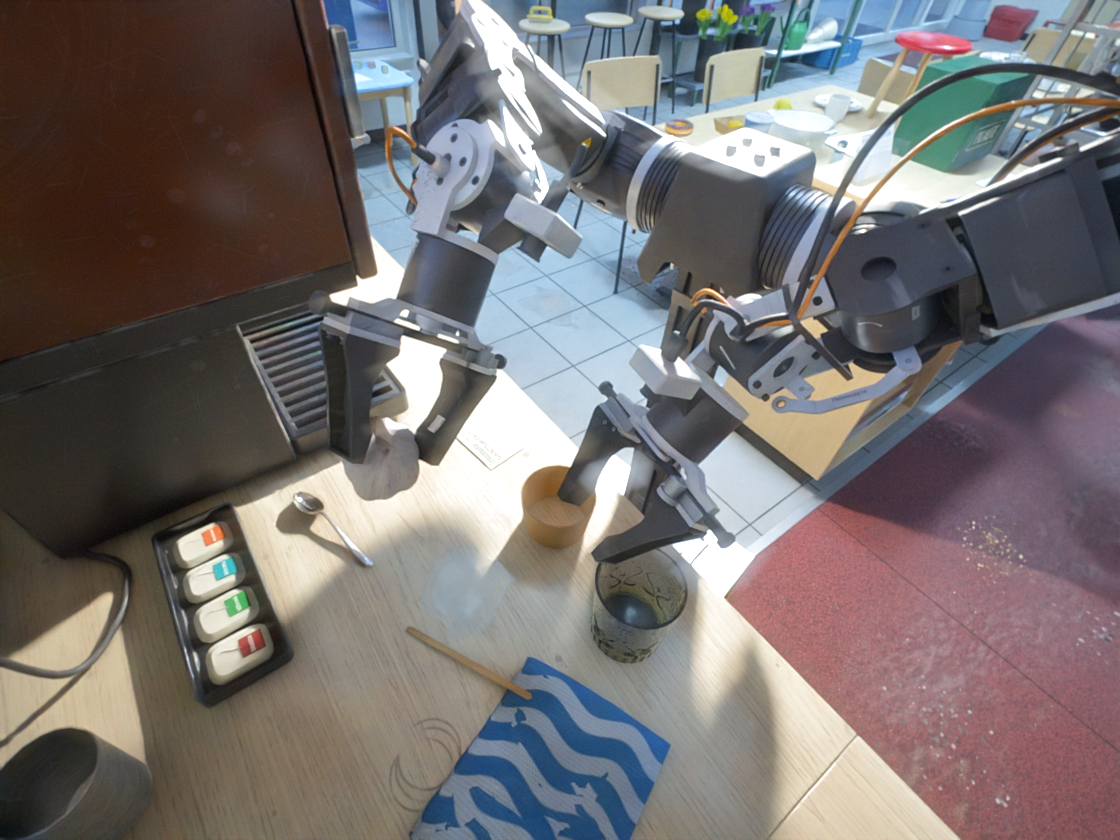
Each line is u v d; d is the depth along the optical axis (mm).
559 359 2211
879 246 332
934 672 1410
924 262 312
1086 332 2502
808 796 449
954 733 1312
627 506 641
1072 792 1237
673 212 560
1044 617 1528
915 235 322
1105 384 2249
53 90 347
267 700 482
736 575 1056
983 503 1796
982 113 296
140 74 366
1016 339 2441
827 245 484
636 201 590
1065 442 2007
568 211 3119
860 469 1873
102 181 389
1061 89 2551
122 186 397
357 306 313
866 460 1902
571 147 562
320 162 467
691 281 628
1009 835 1177
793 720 489
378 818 427
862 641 1458
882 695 1365
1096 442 2014
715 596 568
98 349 453
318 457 672
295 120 437
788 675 516
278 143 439
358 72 3182
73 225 394
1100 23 6348
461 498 639
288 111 430
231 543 577
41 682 484
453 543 598
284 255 497
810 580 1576
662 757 458
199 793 433
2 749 448
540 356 2219
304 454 657
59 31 333
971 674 1410
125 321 453
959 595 1563
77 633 514
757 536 1671
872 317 326
